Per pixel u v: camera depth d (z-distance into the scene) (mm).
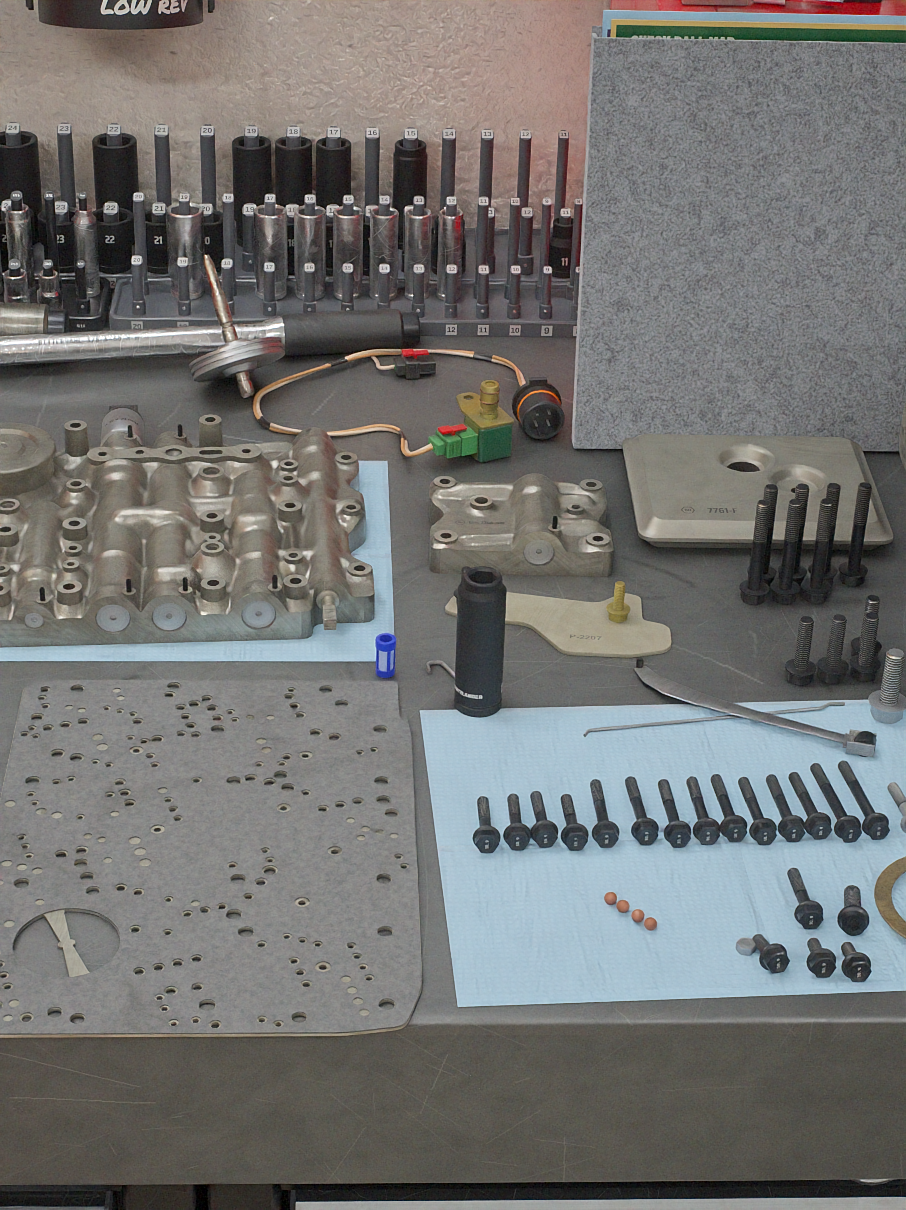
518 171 1671
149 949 1028
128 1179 1041
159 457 1360
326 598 1251
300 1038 1000
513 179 1714
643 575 1321
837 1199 1113
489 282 1636
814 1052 1015
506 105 1684
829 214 1387
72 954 1025
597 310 1407
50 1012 995
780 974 1029
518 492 1348
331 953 1030
